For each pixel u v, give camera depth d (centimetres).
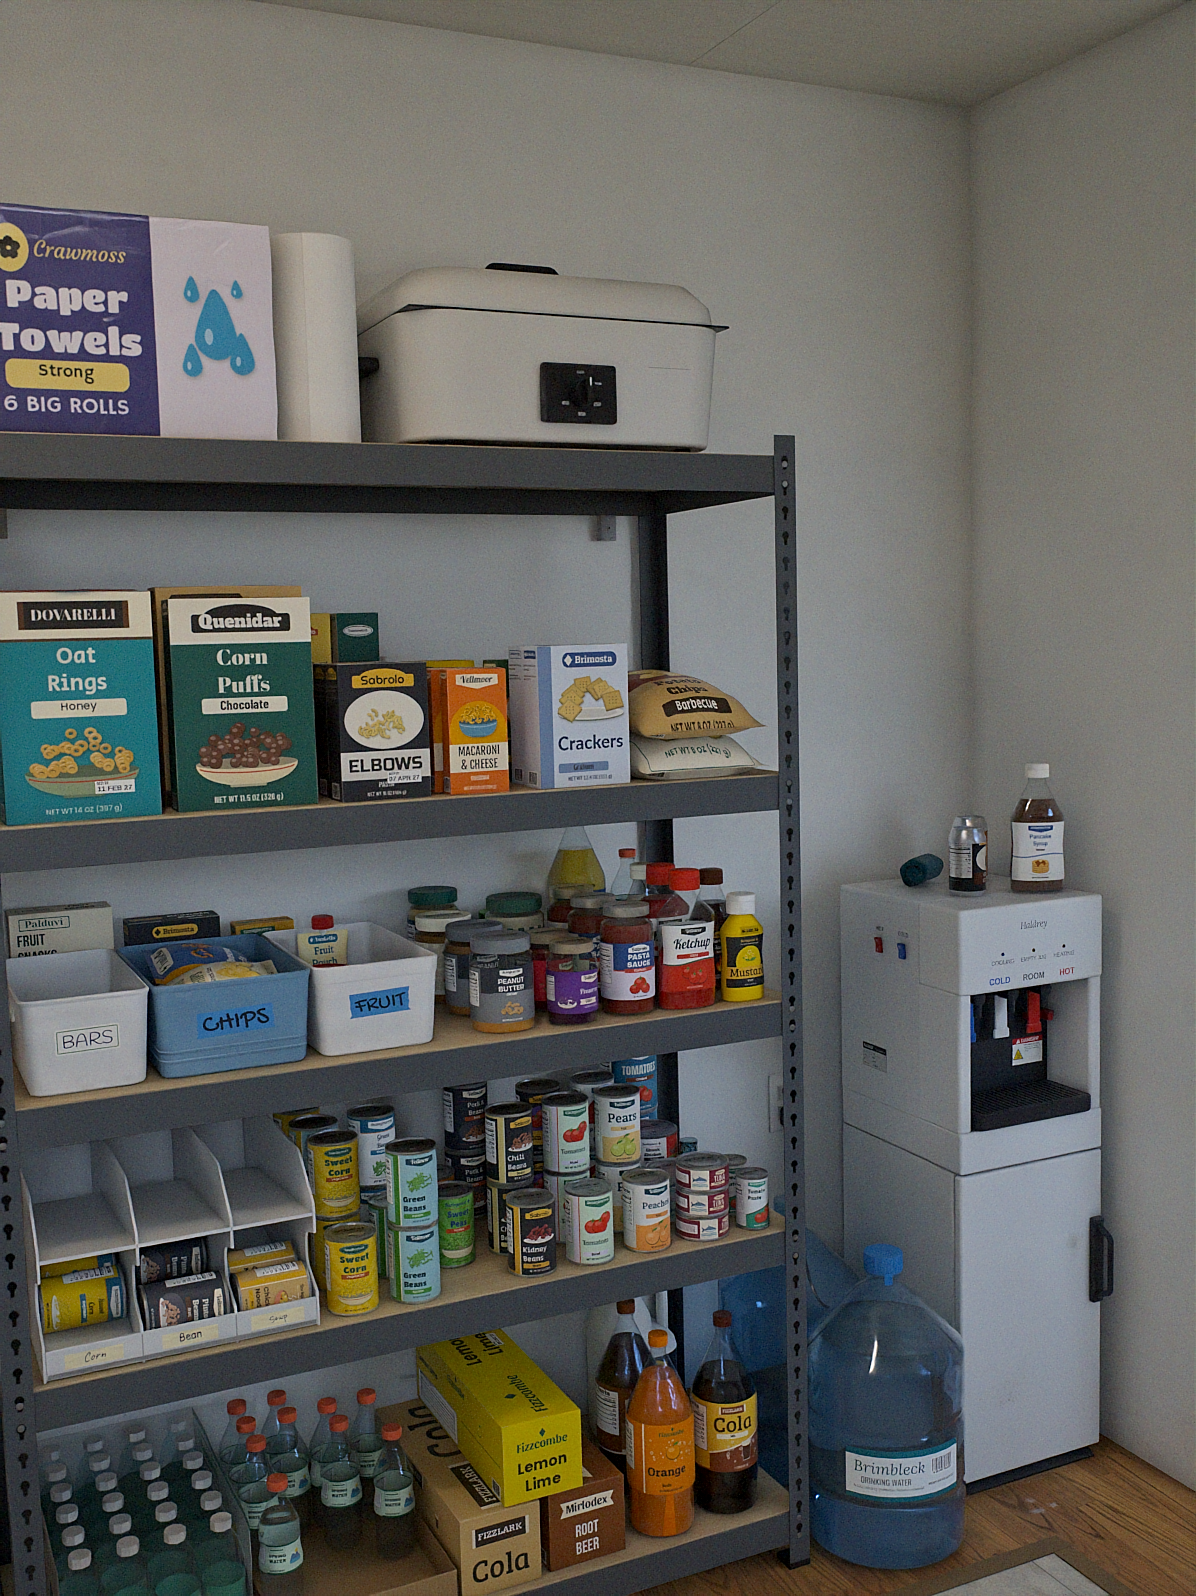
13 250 195.6
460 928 244.1
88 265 199.4
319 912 265.4
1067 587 293.6
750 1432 257.9
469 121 265.8
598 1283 239.8
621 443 235.0
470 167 266.5
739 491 257.6
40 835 199.9
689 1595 253.2
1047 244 292.3
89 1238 215.3
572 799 231.5
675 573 289.3
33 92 236.4
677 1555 249.8
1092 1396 291.0
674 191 283.2
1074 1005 287.3
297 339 213.4
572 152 274.2
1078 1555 260.8
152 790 209.0
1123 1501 277.1
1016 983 275.5
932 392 310.6
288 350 213.9
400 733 222.1
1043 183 292.2
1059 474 293.5
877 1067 293.9
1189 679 268.5
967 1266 275.8
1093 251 282.0
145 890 252.8
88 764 205.2
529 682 233.0
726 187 287.6
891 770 313.6
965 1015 271.6
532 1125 257.2
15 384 196.9
